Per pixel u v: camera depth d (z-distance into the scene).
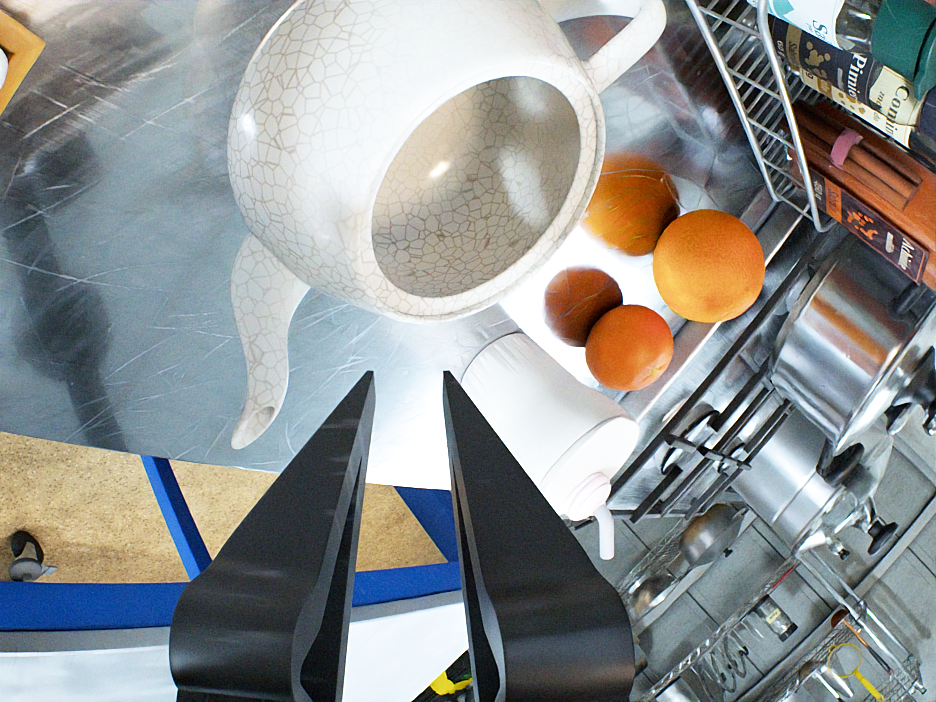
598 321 0.450
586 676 0.087
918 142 0.459
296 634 0.087
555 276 0.393
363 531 2.358
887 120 0.293
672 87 0.341
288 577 0.100
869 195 0.358
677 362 0.559
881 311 0.483
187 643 0.084
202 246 0.238
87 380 0.240
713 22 0.323
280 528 0.109
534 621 0.090
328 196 0.170
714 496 0.952
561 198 0.239
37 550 1.353
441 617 0.569
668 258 0.403
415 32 0.158
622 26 0.289
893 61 0.211
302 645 0.091
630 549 3.145
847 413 0.517
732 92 0.327
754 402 0.731
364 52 0.159
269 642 0.085
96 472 1.407
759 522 2.815
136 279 0.228
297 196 0.175
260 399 0.198
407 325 0.342
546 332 0.428
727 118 0.394
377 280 0.195
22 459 1.236
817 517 0.996
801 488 1.023
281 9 0.194
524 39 0.167
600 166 0.216
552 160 0.249
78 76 0.165
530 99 0.253
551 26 0.183
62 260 0.202
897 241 0.359
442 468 0.463
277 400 0.201
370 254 0.186
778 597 2.680
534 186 0.258
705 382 0.563
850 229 0.410
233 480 1.742
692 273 0.390
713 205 0.456
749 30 0.248
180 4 0.171
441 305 0.222
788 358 0.558
